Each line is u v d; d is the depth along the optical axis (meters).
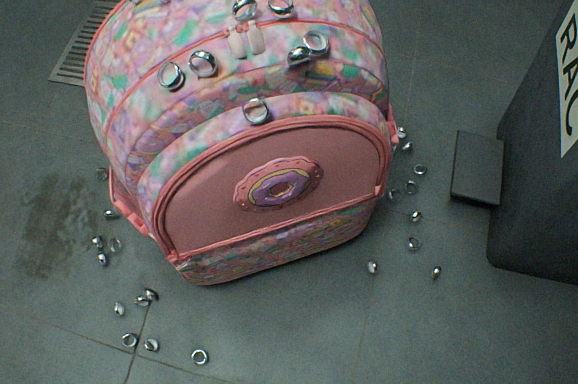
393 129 0.602
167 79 0.386
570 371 0.667
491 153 0.742
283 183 0.484
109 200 0.769
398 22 0.912
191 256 0.556
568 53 0.515
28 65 0.874
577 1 0.493
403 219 0.762
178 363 0.677
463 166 0.732
